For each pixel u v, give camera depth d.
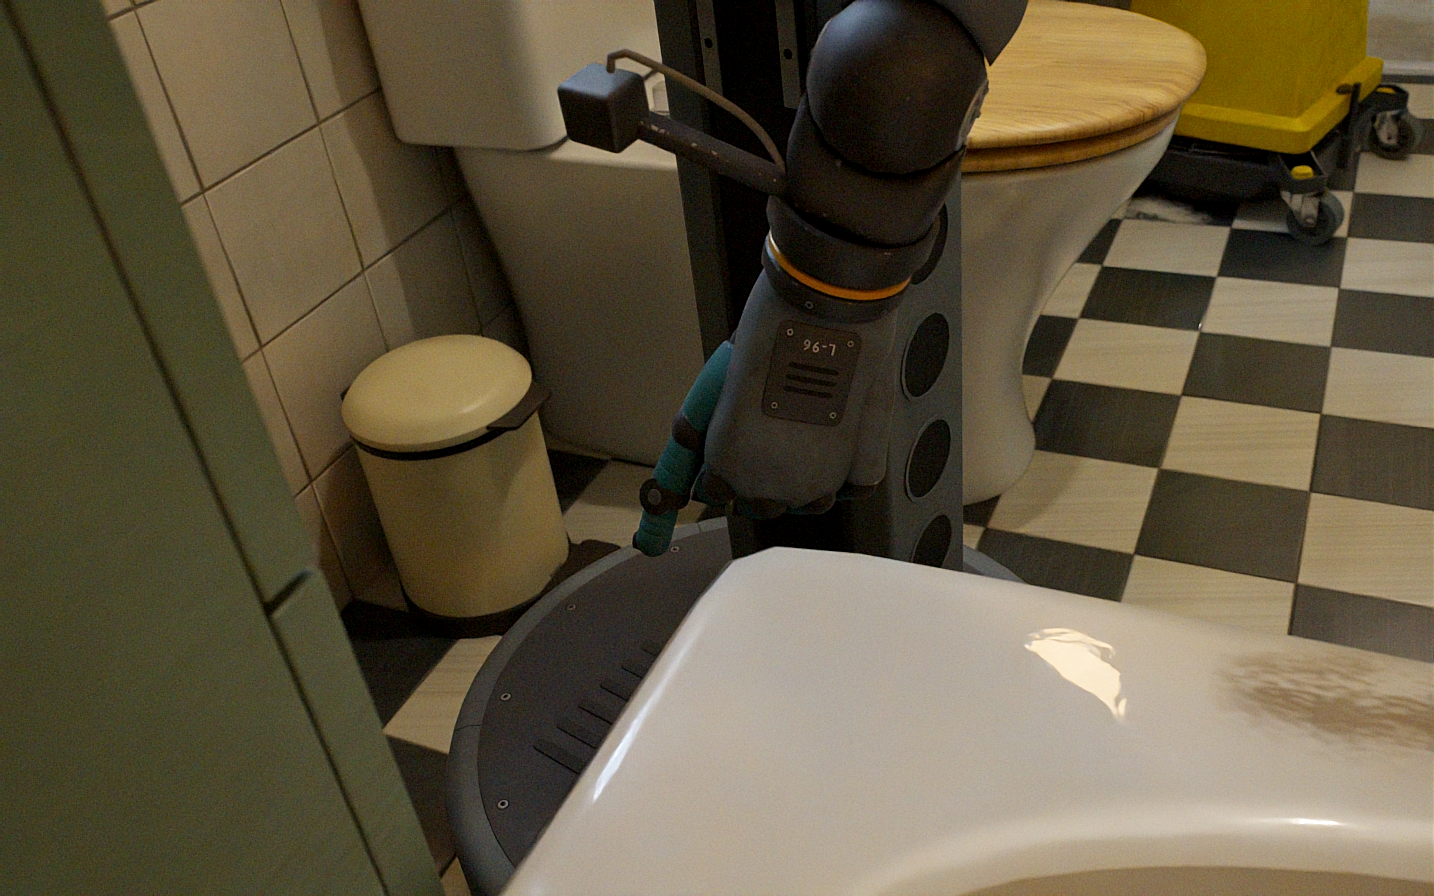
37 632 0.227
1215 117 1.768
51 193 0.216
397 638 1.293
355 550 1.338
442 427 1.145
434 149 1.351
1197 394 1.492
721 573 0.465
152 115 1.026
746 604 0.446
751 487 0.534
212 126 1.082
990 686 0.403
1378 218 1.793
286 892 0.299
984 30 0.432
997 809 0.365
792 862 0.357
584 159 1.203
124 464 0.238
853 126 0.439
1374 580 1.213
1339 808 0.353
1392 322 1.572
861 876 0.352
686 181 0.733
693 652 0.430
